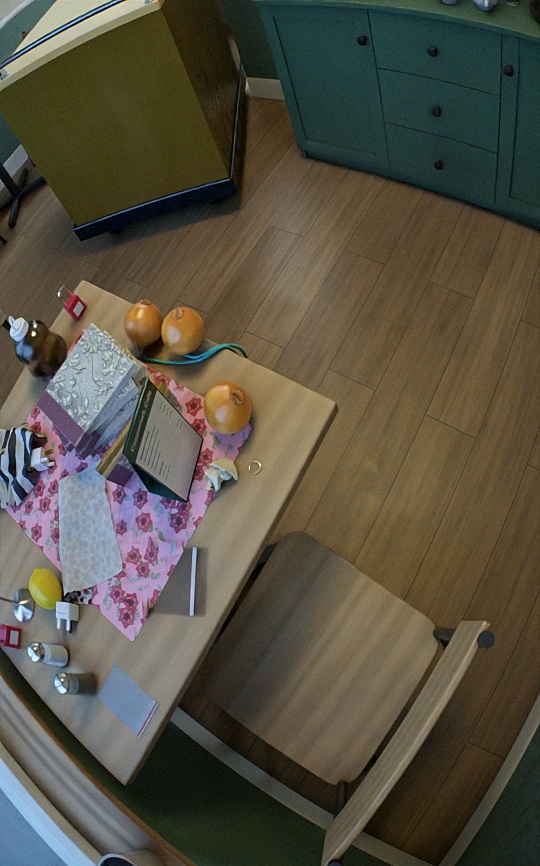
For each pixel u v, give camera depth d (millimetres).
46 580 749
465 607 1311
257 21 2042
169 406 741
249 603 1005
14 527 871
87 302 1063
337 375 1697
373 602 953
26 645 764
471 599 1316
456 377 1599
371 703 870
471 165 1677
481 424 1517
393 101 1629
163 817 719
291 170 2174
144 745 657
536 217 1684
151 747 668
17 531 865
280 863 755
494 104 1394
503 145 1513
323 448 1604
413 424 1569
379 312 1761
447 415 1555
